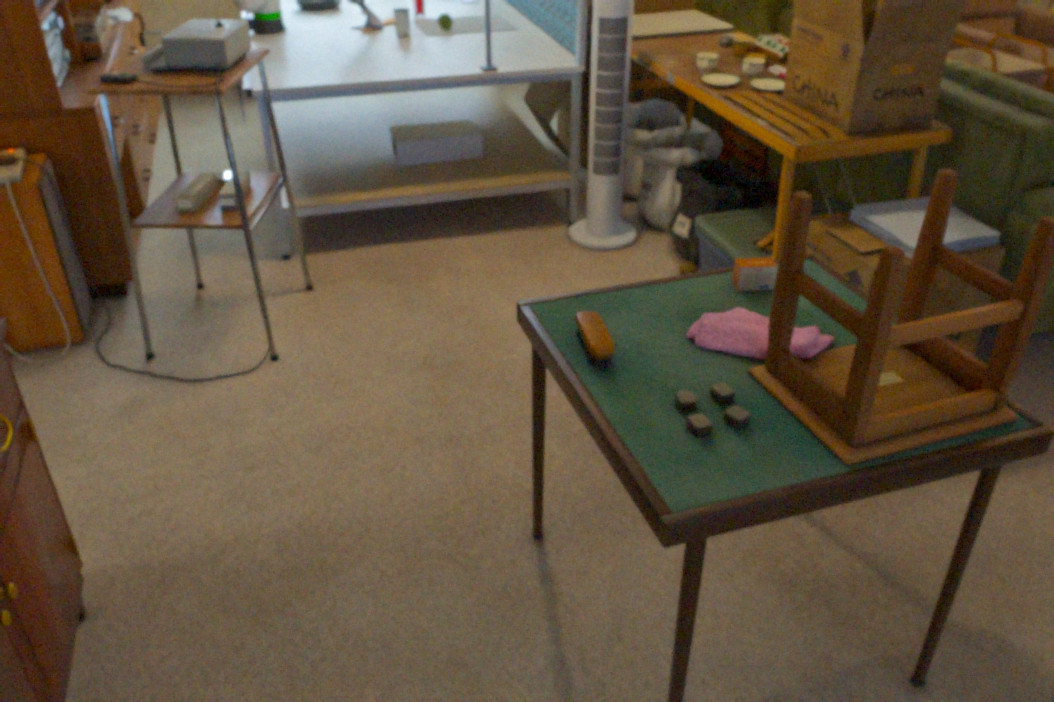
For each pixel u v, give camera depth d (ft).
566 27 12.499
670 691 5.546
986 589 7.218
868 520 7.900
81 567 6.858
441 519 7.930
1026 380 9.746
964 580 7.301
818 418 5.271
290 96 11.239
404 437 8.931
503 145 13.957
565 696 6.384
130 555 7.571
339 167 13.174
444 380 9.785
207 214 9.624
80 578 6.817
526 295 11.412
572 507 8.056
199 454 8.714
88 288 11.266
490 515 7.971
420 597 7.168
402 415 9.243
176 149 10.528
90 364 10.081
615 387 5.654
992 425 5.270
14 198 9.418
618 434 5.254
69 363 10.100
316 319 10.916
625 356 5.961
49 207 9.677
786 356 5.476
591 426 5.446
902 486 5.050
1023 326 5.006
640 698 6.367
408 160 13.220
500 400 9.463
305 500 8.147
